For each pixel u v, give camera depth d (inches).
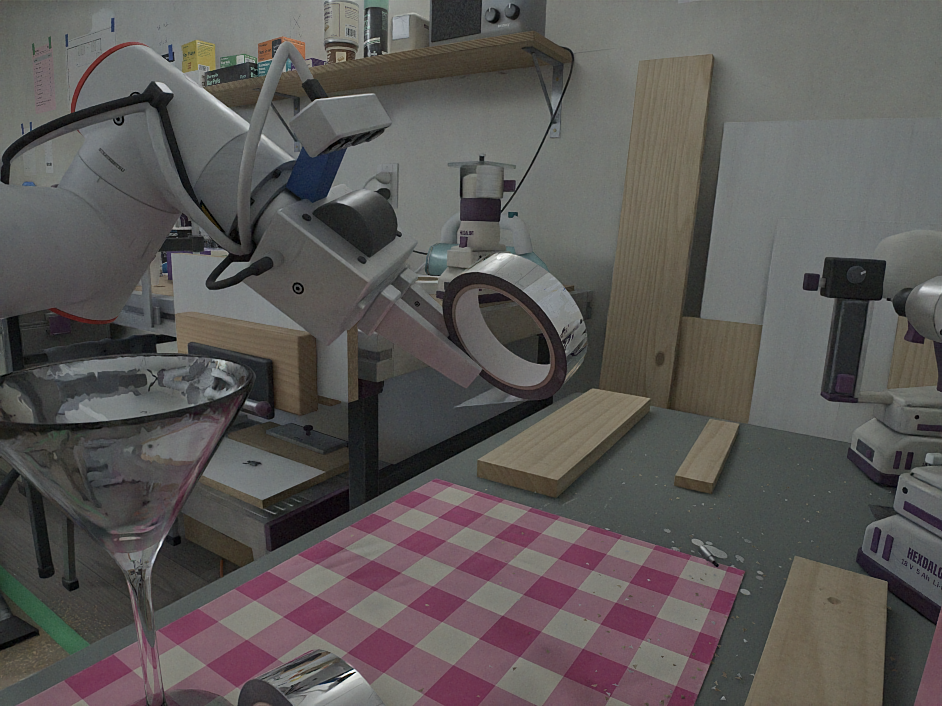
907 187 37.09
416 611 15.82
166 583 65.52
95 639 55.86
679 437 29.88
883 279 23.74
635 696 13.02
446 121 56.60
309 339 28.44
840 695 12.08
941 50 35.78
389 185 61.21
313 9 63.42
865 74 38.29
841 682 12.46
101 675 12.94
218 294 32.65
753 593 16.98
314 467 48.40
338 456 50.71
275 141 69.68
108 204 15.57
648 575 17.76
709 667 14.00
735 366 42.82
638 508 22.18
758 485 24.39
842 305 24.22
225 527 43.20
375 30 54.78
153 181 15.73
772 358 40.84
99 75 14.89
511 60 49.18
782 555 19.04
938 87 36.22
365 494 33.44
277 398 29.36
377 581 17.10
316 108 13.54
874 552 17.54
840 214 39.25
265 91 13.65
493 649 14.45
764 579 17.69
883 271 23.67
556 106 50.33
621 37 46.60
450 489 23.24
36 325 80.91
